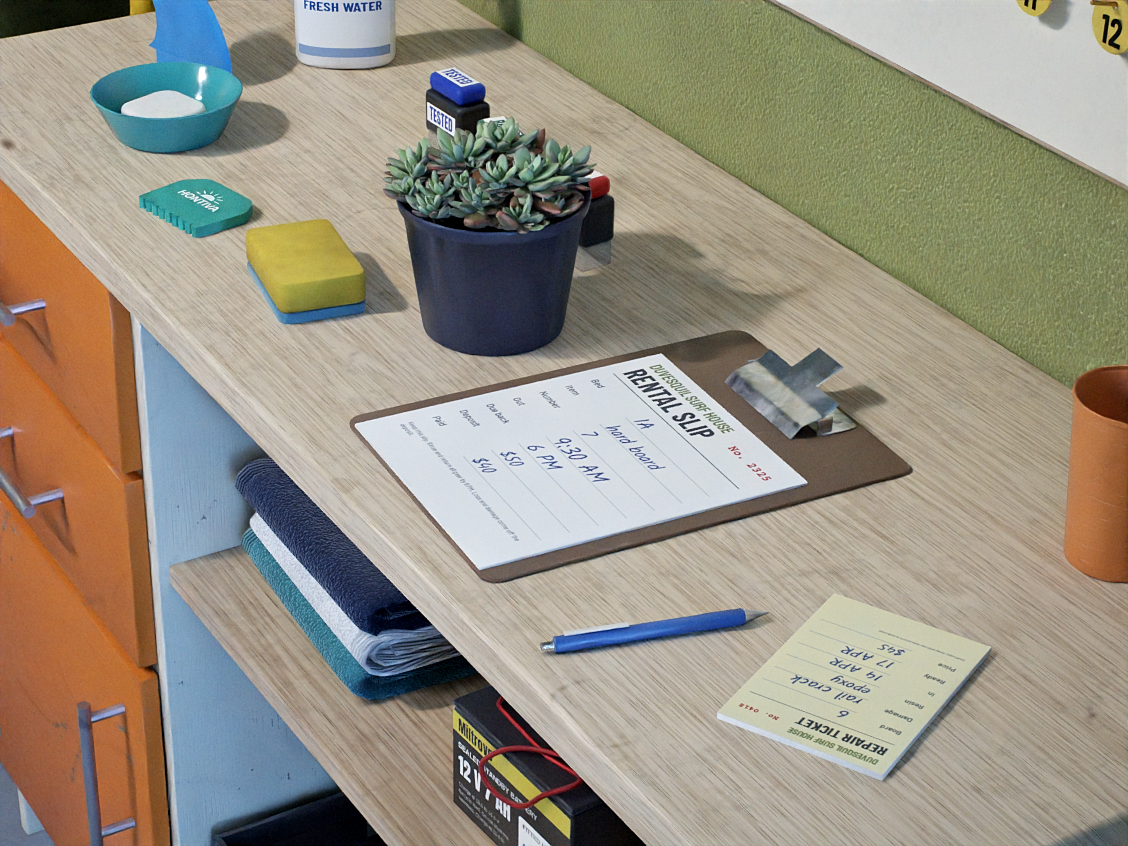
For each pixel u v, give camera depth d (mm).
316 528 1953
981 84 1754
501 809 1744
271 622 2007
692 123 2125
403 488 1629
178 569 2073
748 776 1372
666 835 1340
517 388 1742
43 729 2457
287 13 2397
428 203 1731
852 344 1820
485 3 2395
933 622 1507
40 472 2245
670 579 1543
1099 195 1697
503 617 1503
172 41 2251
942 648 1475
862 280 1913
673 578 1544
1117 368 1548
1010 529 1601
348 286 1833
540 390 1740
